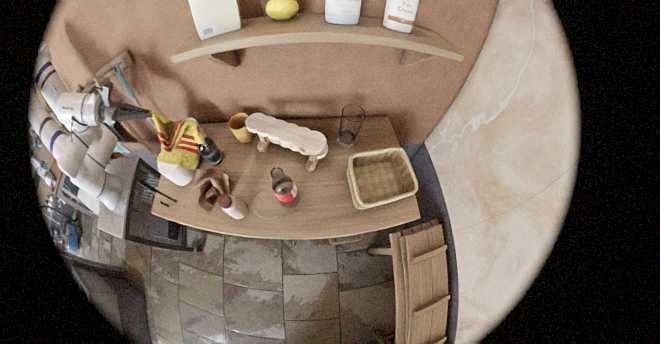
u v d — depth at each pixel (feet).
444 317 0.693
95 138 0.872
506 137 0.971
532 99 0.536
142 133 2.368
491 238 0.856
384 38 0.870
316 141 1.469
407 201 1.449
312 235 1.324
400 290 1.439
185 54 0.872
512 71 0.779
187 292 2.016
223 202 1.181
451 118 2.076
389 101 2.022
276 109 2.087
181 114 2.050
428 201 2.557
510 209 0.712
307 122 2.166
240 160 1.832
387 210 1.420
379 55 1.517
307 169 1.719
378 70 1.661
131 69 1.310
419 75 1.676
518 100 0.754
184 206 1.431
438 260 1.487
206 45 0.869
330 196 1.563
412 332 0.723
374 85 1.824
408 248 1.756
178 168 1.426
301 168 1.768
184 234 2.579
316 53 1.519
